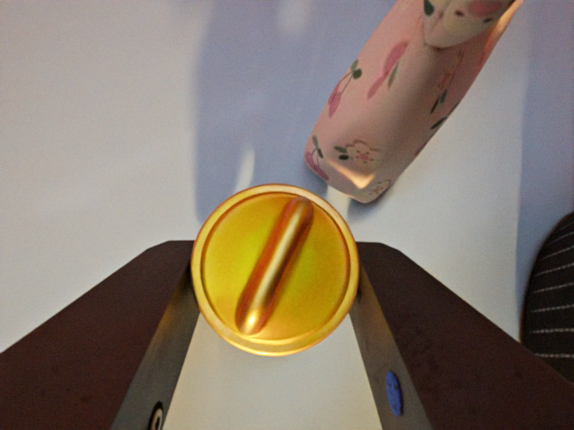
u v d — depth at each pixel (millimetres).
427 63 62
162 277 80
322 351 117
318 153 110
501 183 144
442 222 136
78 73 144
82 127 136
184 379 111
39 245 120
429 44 59
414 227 135
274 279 73
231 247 87
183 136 139
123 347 60
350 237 92
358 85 86
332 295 86
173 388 76
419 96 70
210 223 90
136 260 87
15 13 151
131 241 123
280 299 82
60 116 137
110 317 67
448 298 77
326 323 84
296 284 84
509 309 127
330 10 168
